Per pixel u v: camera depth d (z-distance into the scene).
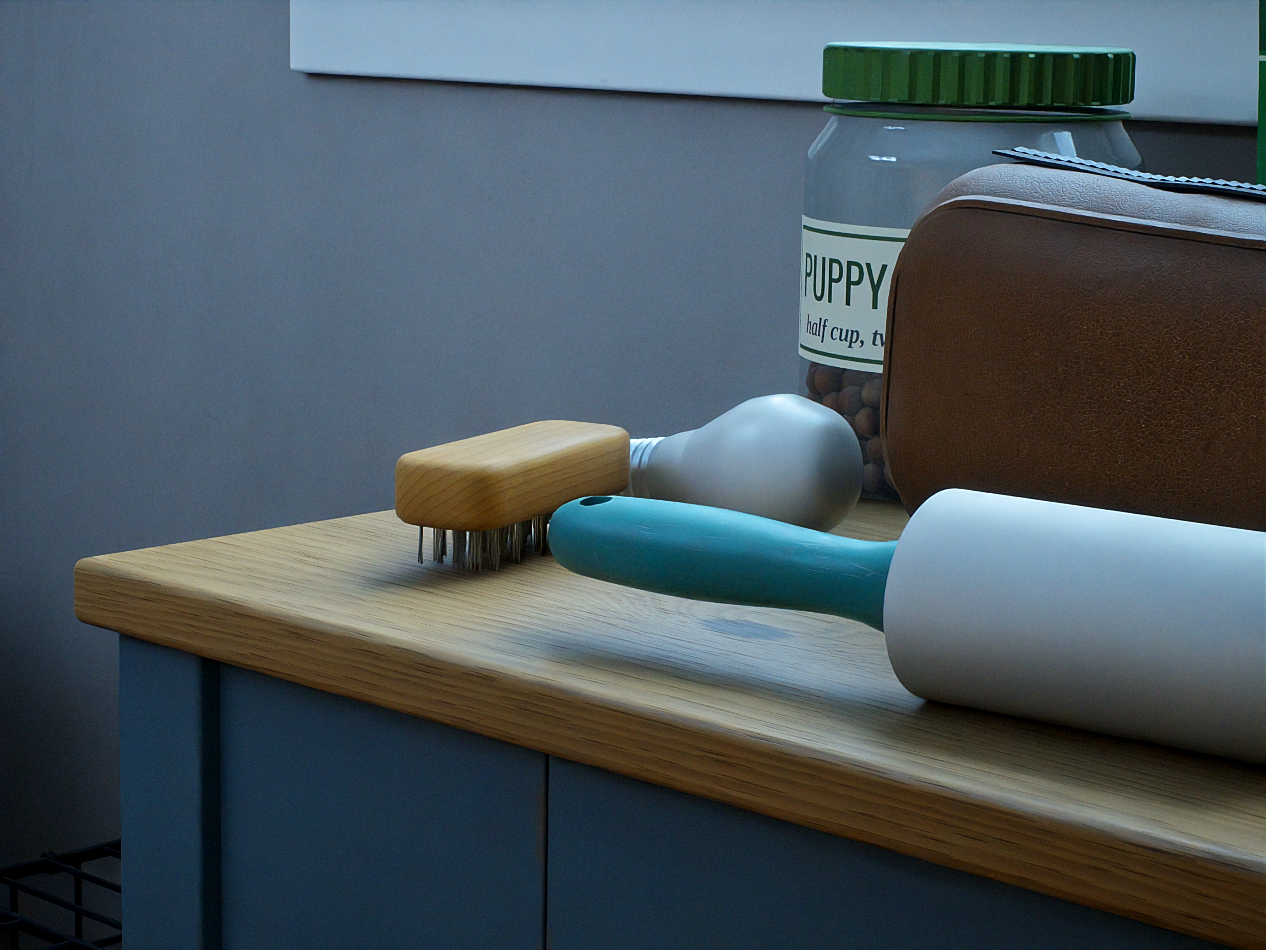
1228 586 0.639
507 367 1.355
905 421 0.847
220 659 0.815
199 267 1.510
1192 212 0.786
